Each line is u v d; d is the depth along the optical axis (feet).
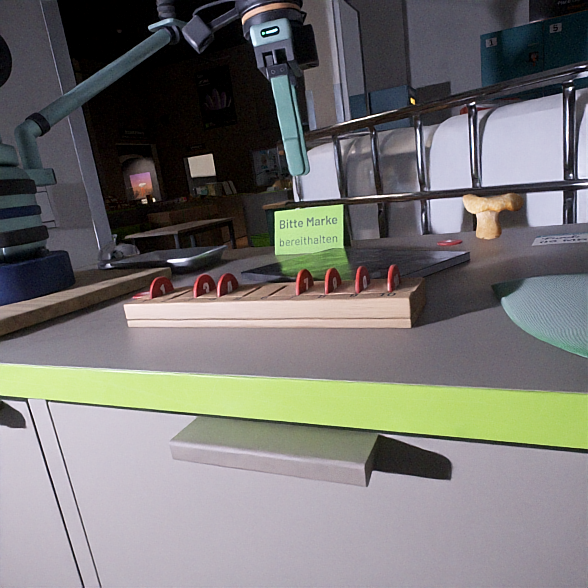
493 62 11.172
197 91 43.131
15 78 2.871
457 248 2.103
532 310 1.093
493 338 1.023
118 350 1.295
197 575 1.242
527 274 1.507
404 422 0.883
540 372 0.839
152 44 2.905
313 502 1.021
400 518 0.946
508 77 11.141
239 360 1.097
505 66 11.103
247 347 1.178
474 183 3.925
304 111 40.003
